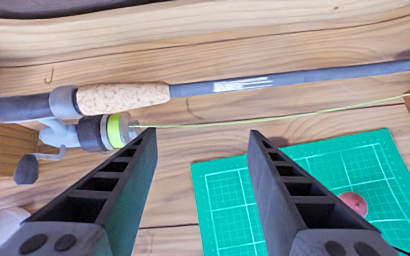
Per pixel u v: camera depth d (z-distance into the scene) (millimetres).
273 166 88
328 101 366
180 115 380
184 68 403
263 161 94
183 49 413
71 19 365
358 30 396
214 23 393
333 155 339
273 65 390
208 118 374
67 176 367
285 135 356
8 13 390
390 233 306
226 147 359
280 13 382
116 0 372
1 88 423
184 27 397
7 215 326
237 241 318
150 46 421
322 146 344
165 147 367
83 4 372
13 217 329
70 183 363
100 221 60
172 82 397
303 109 365
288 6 368
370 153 335
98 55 425
